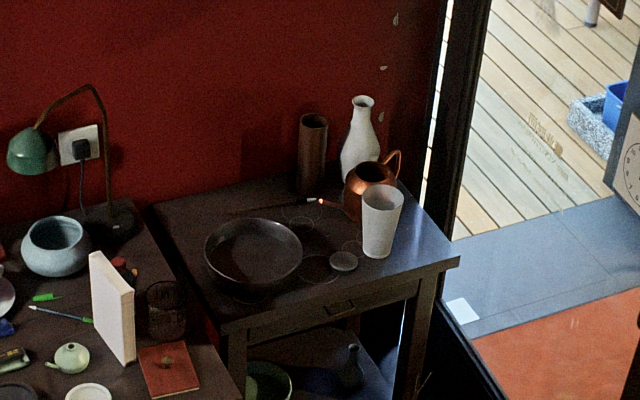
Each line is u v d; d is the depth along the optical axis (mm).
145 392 2326
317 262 2694
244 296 2599
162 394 2312
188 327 2464
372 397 3096
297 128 2873
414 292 2798
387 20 2795
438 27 2872
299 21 2686
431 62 2934
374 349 3513
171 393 2319
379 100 2934
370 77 2877
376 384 3131
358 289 2657
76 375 2349
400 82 2929
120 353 2364
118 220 2663
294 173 2930
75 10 2426
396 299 2794
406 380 2991
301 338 3239
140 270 2583
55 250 2506
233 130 2791
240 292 2583
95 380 2342
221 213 2795
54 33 2437
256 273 2644
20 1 2362
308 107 2849
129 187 2758
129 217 2677
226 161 2838
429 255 2734
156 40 2553
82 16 2441
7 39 2399
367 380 3139
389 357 3509
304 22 2694
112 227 2647
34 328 2437
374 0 2743
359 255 2720
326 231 2775
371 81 2886
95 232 2638
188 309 2503
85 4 2428
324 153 2810
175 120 2701
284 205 2830
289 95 2801
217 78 2682
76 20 2441
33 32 2415
